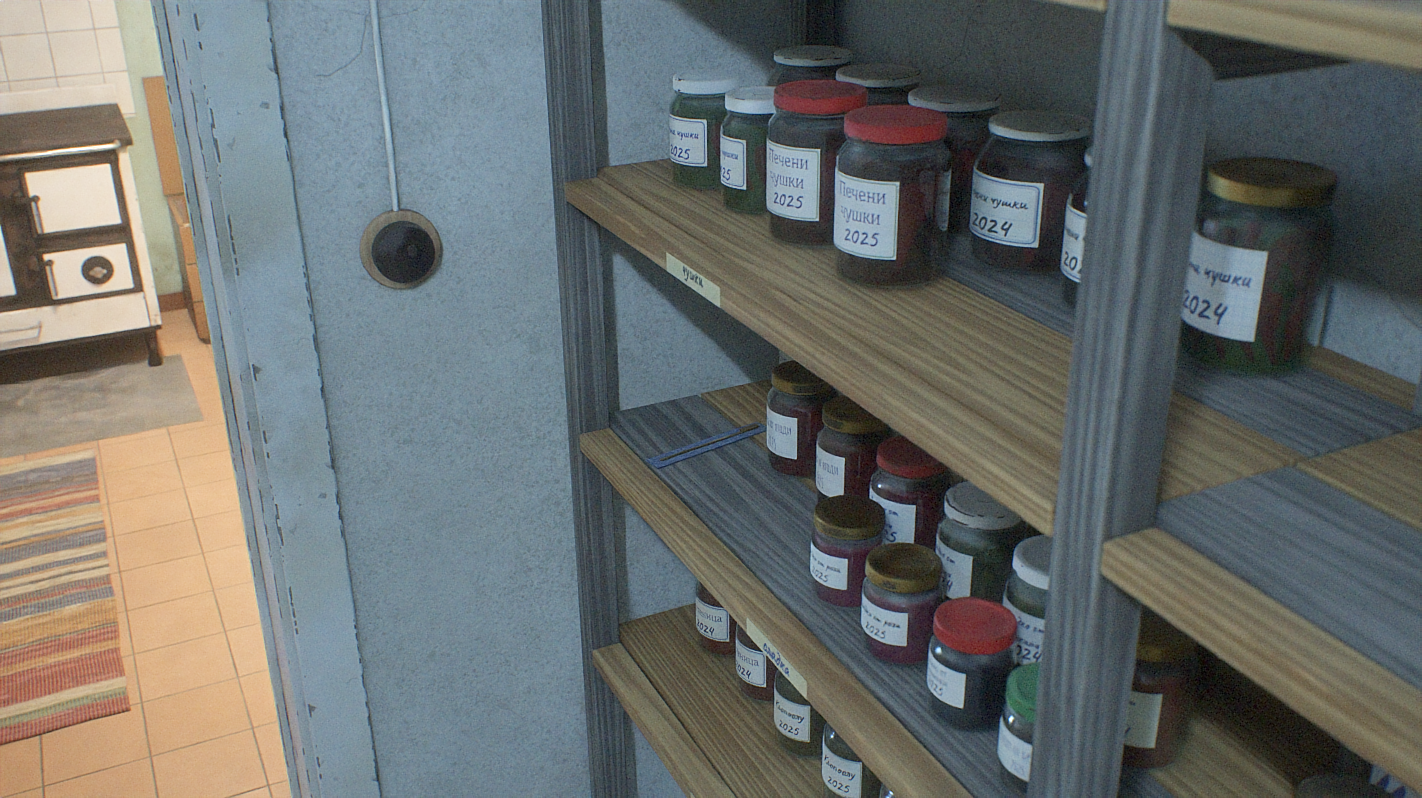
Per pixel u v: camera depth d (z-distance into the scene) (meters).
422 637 1.714
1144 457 0.745
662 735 1.547
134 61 4.798
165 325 5.016
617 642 1.719
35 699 2.943
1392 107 0.934
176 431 4.180
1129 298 0.697
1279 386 0.938
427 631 1.714
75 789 2.681
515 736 1.834
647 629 1.743
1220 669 1.144
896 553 1.159
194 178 1.519
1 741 2.814
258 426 1.520
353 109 1.439
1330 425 0.881
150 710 2.908
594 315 1.535
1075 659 0.796
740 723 1.565
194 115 1.378
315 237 1.471
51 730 2.847
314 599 1.613
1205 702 1.103
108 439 4.135
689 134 1.394
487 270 1.571
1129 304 0.698
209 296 1.573
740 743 1.532
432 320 1.564
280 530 1.562
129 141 4.300
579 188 1.431
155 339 4.623
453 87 1.477
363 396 1.561
